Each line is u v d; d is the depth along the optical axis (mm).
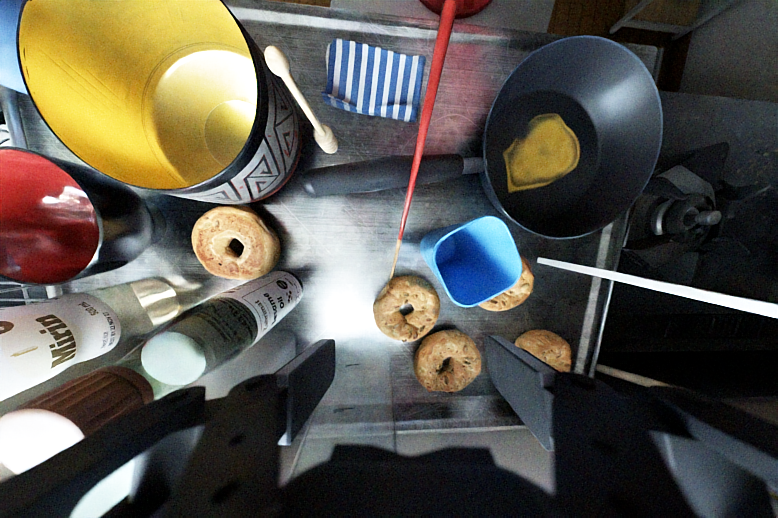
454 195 225
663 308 319
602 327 262
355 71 194
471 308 249
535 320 258
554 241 243
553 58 181
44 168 156
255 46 129
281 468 196
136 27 144
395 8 343
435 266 132
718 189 293
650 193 268
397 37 197
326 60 192
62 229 178
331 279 230
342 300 235
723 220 287
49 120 120
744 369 358
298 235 220
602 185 221
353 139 208
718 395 296
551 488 189
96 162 130
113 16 134
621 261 300
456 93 209
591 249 248
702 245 297
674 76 1009
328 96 184
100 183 150
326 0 886
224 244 194
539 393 55
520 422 245
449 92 208
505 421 243
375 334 245
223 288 223
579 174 228
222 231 187
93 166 124
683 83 983
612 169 216
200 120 193
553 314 258
